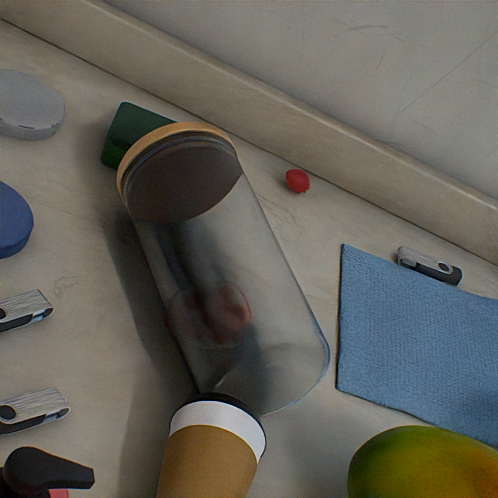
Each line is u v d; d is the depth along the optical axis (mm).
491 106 1044
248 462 704
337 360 905
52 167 934
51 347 782
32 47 1056
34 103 966
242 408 721
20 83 980
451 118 1060
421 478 697
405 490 696
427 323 992
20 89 973
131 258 890
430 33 1015
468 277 1082
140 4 1054
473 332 1011
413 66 1037
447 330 997
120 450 740
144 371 803
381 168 1081
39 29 1066
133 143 952
